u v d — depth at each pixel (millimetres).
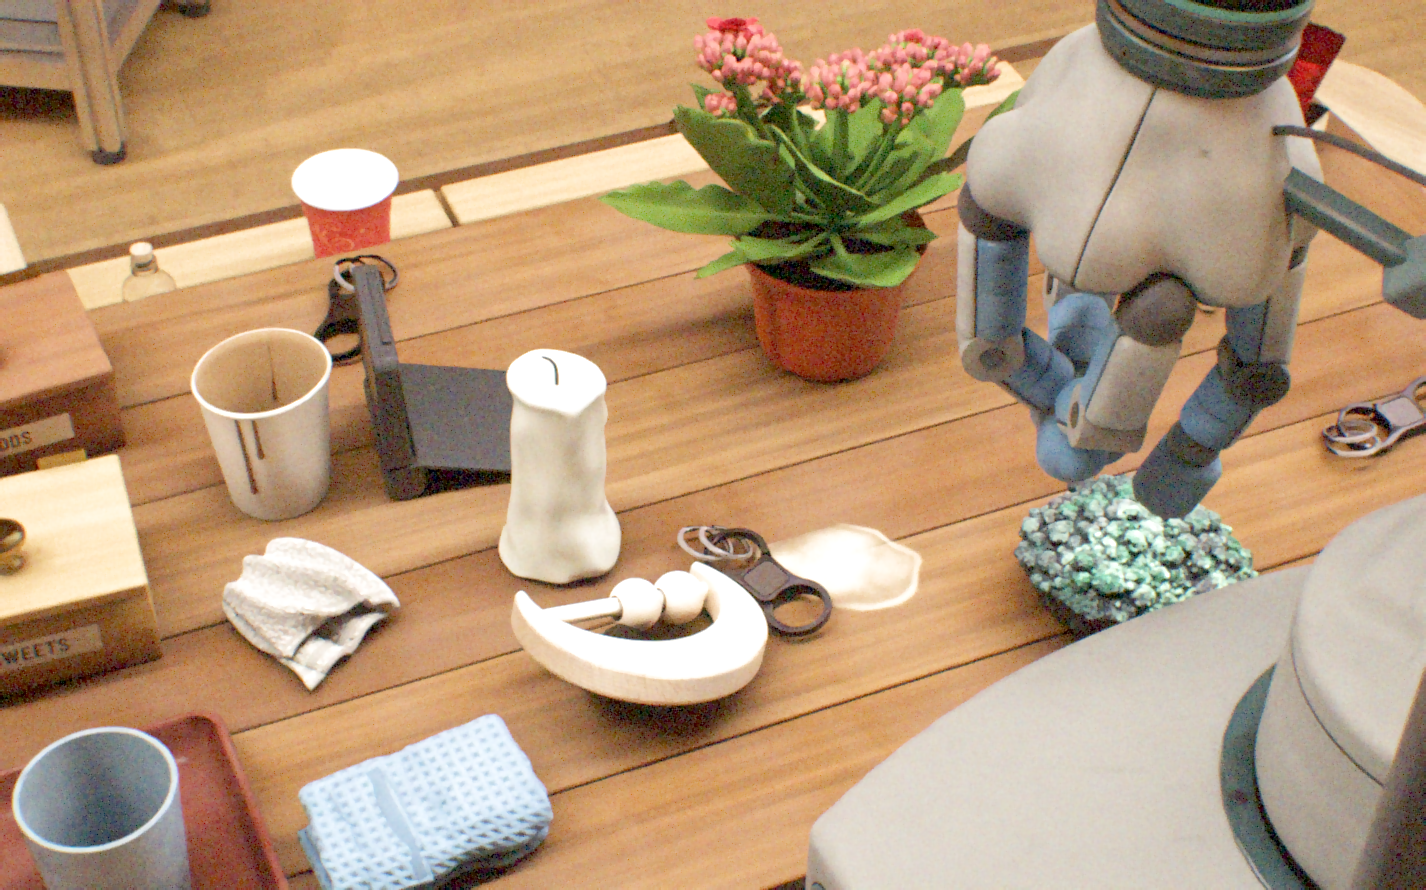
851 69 1056
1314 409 1162
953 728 702
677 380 1172
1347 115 1935
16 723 984
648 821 947
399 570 1061
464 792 917
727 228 1142
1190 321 642
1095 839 669
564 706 996
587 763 970
